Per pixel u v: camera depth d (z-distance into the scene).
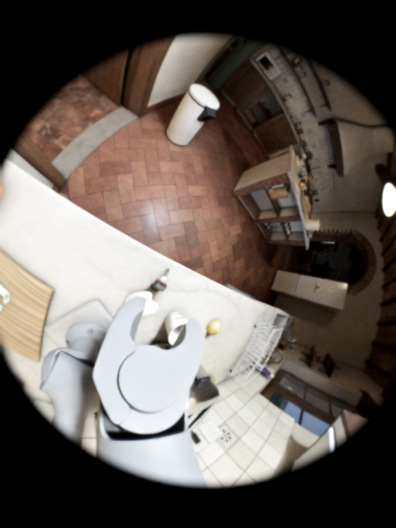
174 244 1.166
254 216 1.835
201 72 0.456
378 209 1.317
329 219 2.777
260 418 0.288
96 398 0.063
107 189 0.699
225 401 0.388
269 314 0.761
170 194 1.053
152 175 0.906
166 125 0.830
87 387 0.064
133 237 0.912
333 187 2.076
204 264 1.437
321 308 2.169
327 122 0.859
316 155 1.689
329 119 0.809
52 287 0.112
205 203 1.323
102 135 0.517
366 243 1.698
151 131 0.768
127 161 0.735
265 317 0.717
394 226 0.798
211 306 0.370
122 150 0.676
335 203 2.419
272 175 1.075
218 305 0.391
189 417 0.122
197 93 0.425
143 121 0.681
